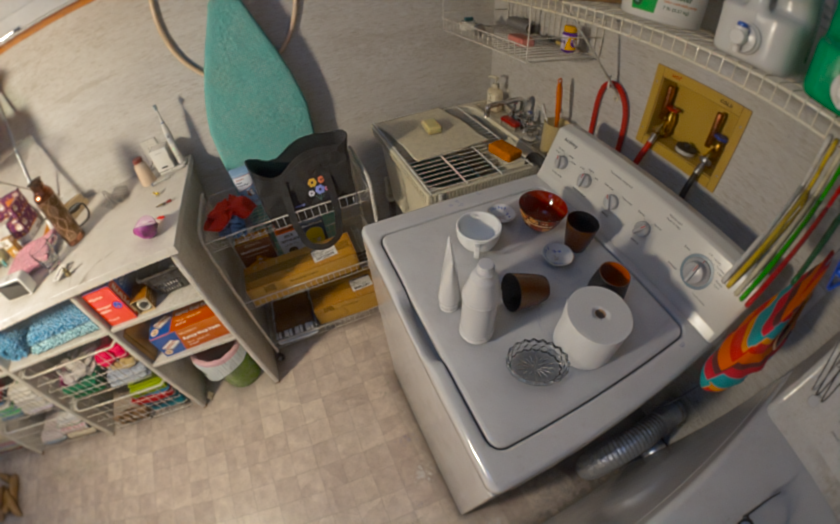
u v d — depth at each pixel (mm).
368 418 1433
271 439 1371
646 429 991
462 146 1215
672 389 1067
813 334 542
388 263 811
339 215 1190
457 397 589
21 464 1125
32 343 835
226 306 1201
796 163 506
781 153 534
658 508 426
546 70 1179
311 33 1111
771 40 312
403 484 1238
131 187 1099
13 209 853
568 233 771
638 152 946
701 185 776
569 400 567
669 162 852
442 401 609
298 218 1171
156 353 1173
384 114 1466
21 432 1103
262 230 1421
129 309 951
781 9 292
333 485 1240
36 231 990
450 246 598
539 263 785
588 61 981
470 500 751
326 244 1231
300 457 1319
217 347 1520
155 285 991
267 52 1022
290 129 1260
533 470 494
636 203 750
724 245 582
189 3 860
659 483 579
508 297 718
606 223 831
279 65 1071
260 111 1158
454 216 911
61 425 1183
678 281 669
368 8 1122
